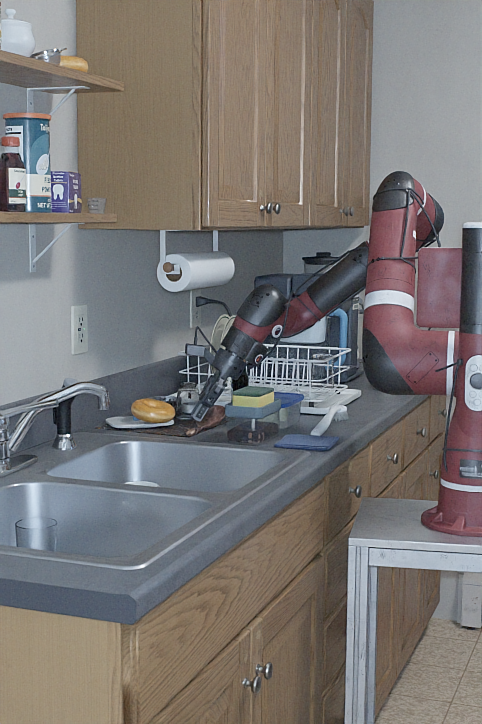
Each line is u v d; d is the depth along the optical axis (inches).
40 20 90.42
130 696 57.14
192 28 92.14
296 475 81.37
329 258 143.55
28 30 78.28
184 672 63.07
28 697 59.03
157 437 95.34
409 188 93.93
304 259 145.14
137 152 95.26
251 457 90.16
